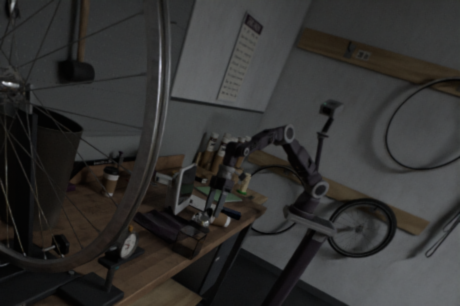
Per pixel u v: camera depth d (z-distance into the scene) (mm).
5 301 683
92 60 1088
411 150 2389
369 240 2756
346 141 2575
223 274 2093
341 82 2451
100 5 1005
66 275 809
